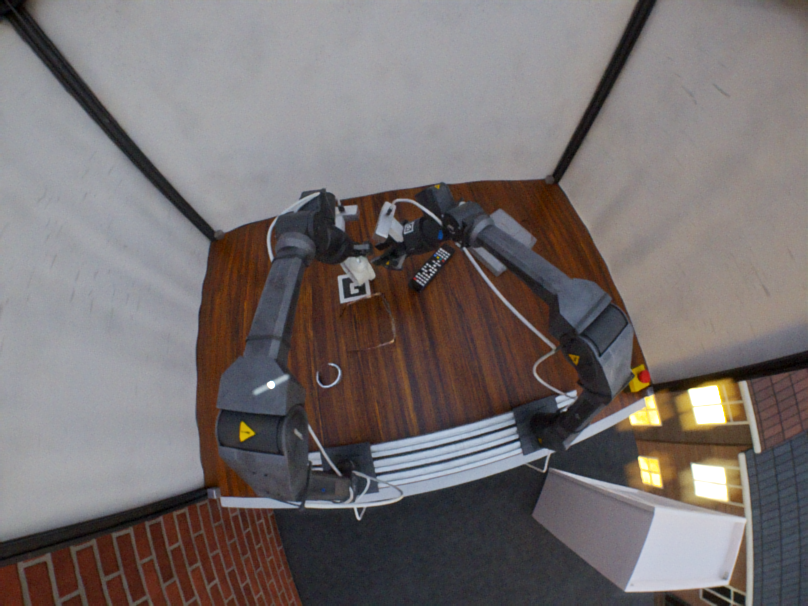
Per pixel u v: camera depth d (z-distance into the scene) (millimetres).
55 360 215
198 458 540
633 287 659
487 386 630
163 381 494
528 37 388
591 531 676
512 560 1010
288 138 576
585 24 329
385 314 699
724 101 212
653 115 399
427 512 1135
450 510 1136
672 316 521
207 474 530
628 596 804
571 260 765
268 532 979
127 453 324
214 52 297
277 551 967
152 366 465
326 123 564
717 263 360
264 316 246
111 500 242
